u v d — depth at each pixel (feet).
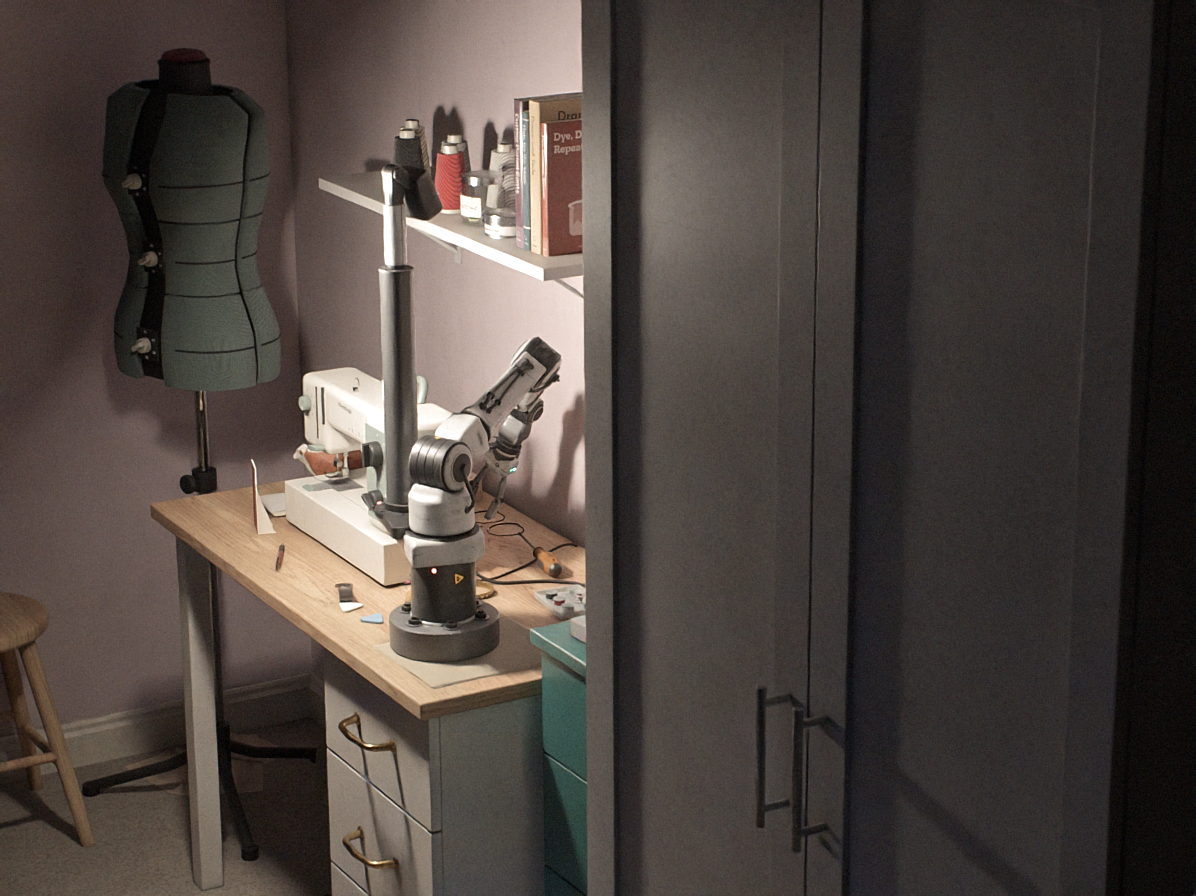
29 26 16.900
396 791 13.506
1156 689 8.265
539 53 14.784
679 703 10.610
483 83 15.420
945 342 8.711
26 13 16.870
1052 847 8.629
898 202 8.819
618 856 11.254
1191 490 8.125
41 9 16.911
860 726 9.497
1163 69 7.655
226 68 17.622
